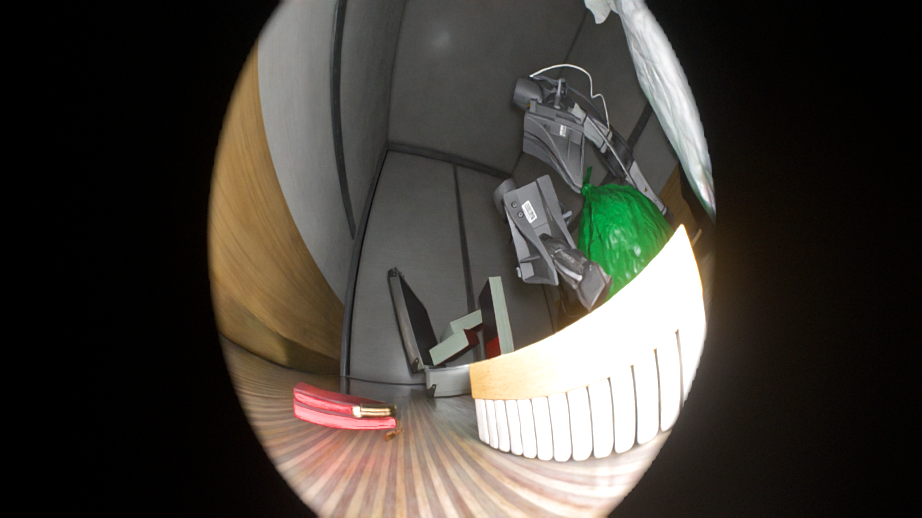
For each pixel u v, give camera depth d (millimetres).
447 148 1718
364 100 666
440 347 461
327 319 480
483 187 1772
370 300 840
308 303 345
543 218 210
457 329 524
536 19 800
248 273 94
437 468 54
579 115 277
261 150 107
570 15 669
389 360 728
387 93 1113
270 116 109
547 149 213
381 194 1235
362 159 859
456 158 1775
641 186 244
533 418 57
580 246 305
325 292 481
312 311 367
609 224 200
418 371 330
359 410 74
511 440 60
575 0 524
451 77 1208
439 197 1451
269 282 164
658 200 206
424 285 1020
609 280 82
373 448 63
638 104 444
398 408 192
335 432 61
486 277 1220
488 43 1008
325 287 483
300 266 310
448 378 321
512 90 1326
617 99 614
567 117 190
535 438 51
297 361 230
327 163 438
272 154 148
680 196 237
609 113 716
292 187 251
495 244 1419
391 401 237
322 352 398
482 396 90
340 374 538
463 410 180
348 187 697
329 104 350
